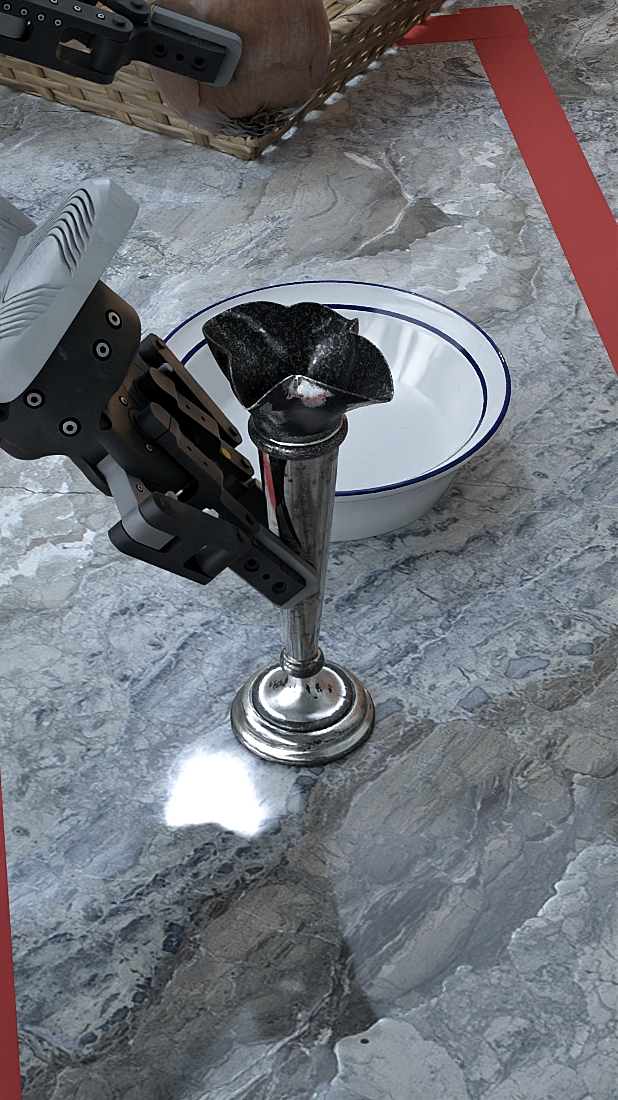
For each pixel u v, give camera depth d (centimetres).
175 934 89.5
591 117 139.7
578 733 98.0
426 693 100.1
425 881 91.5
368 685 100.5
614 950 88.7
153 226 130.4
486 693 100.0
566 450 113.6
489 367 111.5
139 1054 85.0
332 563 107.0
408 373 115.5
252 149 134.9
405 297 115.8
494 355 111.6
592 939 89.1
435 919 90.0
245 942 89.2
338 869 92.1
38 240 81.1
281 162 135.9
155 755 97.3
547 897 90.8
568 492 111.0
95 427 84.5
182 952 88.8
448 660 101.7
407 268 126.7
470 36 148.1
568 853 92.6
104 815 94.6
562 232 129.4
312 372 89.4
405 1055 84.9
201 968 88.2
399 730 98.3
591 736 97.9
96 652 102.4
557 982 87.5
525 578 106.0
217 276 126.3
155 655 102.2
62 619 104.1
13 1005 86.9
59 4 83.0
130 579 106.3
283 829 93.8
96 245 79.7
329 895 91.0
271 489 89.4
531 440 114.3
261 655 102.1
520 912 90.2
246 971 88.1
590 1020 86.0
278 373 89.3
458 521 109.3
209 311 114.8
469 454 105.2
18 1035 85.8
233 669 101.4
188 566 87.2
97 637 103.2
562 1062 84.5
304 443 87.2
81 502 110.8
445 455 111.1
